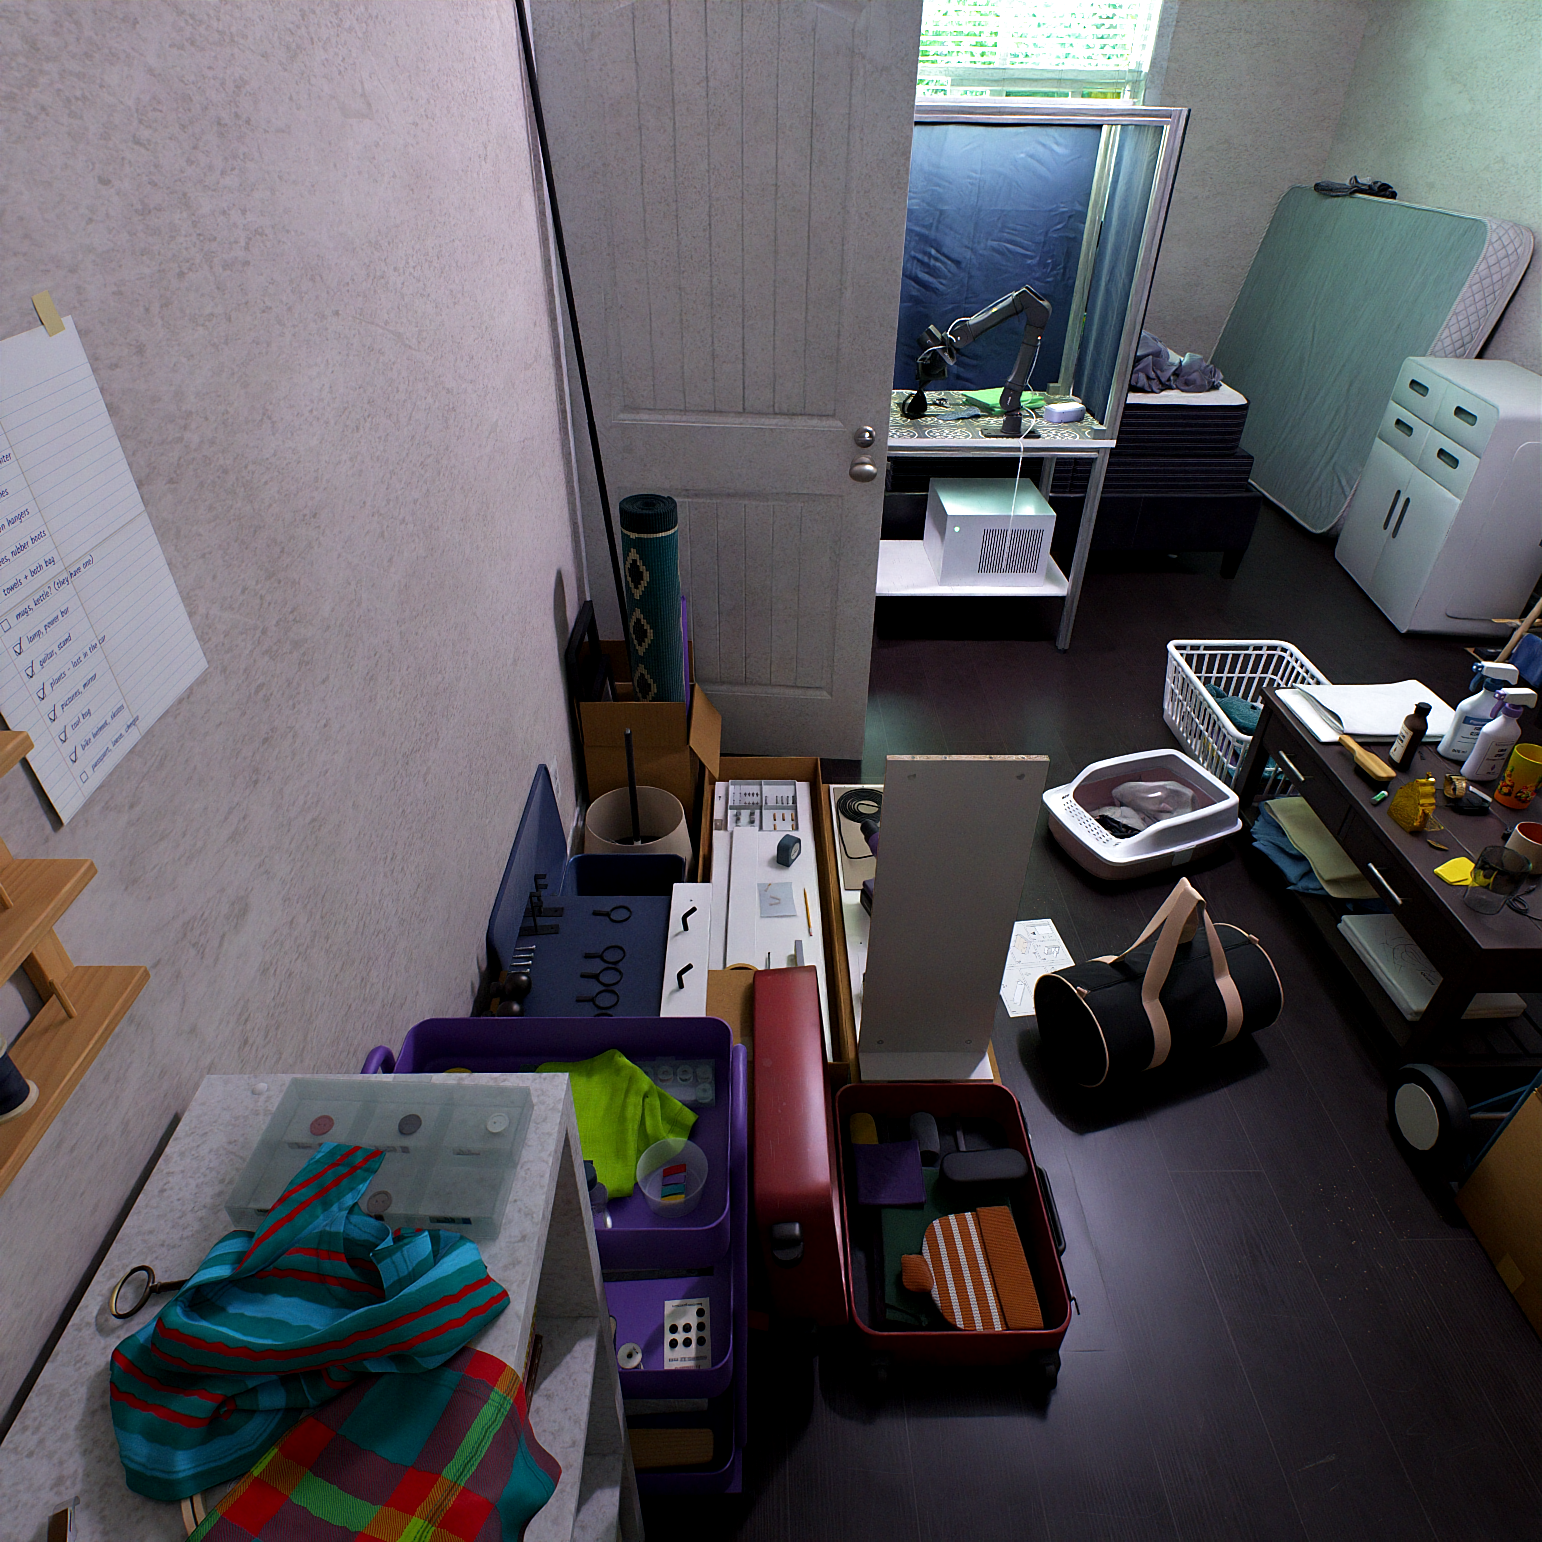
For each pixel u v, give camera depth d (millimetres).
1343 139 5115
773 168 2161
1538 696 3245
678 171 2177
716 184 2186
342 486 1124
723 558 2696
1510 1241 1723
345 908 1135
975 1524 1435
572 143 2156
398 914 1305
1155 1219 1828
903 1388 1584
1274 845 2573
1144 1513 1450
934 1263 1652
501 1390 613
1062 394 3654
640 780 2637
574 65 2074
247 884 914
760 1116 1468
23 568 631
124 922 735
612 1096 1184
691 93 2093
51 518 656
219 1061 867
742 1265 1155
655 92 2096
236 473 893
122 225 731
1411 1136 1917
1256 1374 1610
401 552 1313
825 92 2075
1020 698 3391
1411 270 4216
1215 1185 1887
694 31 2031
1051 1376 1547
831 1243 1386
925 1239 1689
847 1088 1930
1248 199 5363
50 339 655
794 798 2838
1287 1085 2081
